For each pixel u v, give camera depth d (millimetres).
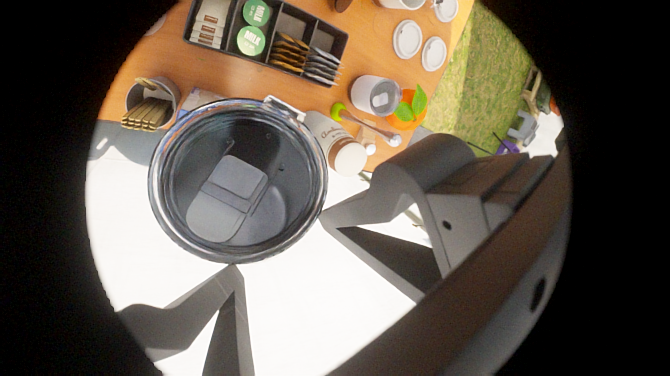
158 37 267
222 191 77
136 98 270
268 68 369
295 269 312
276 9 304
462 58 1483
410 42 449
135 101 267
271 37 306
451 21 472
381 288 343
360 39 411
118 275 191
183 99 334
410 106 448
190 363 159
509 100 2075
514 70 1855
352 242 89
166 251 248
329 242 402
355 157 337
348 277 338
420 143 51
